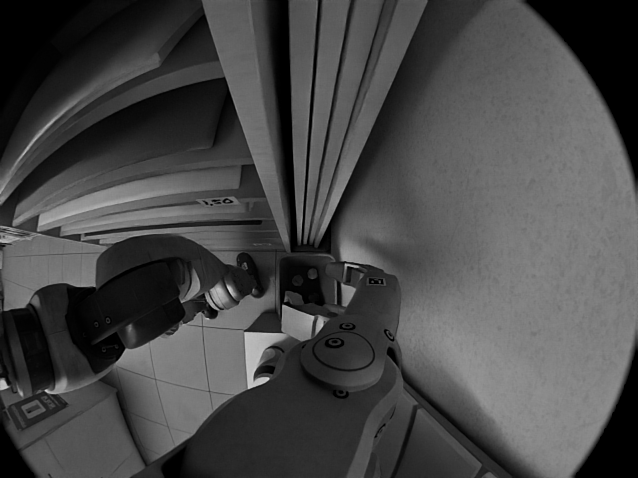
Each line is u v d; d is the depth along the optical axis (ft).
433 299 0.580
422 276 0.653
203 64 0.194
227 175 0.794
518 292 0.260
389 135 0.831
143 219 1.114
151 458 2.375
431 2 0.195
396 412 0.590
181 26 0.169
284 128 0.805
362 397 0.194
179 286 0.832
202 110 0.490
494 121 0.255
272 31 0.242
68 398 1.409
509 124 0.216
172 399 2.560
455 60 0.280
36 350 0.182
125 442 2.031
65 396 1.394
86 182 0.480
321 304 2.553
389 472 0.497
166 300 0.566
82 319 0.373
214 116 0.490
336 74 0.319
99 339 0.400
